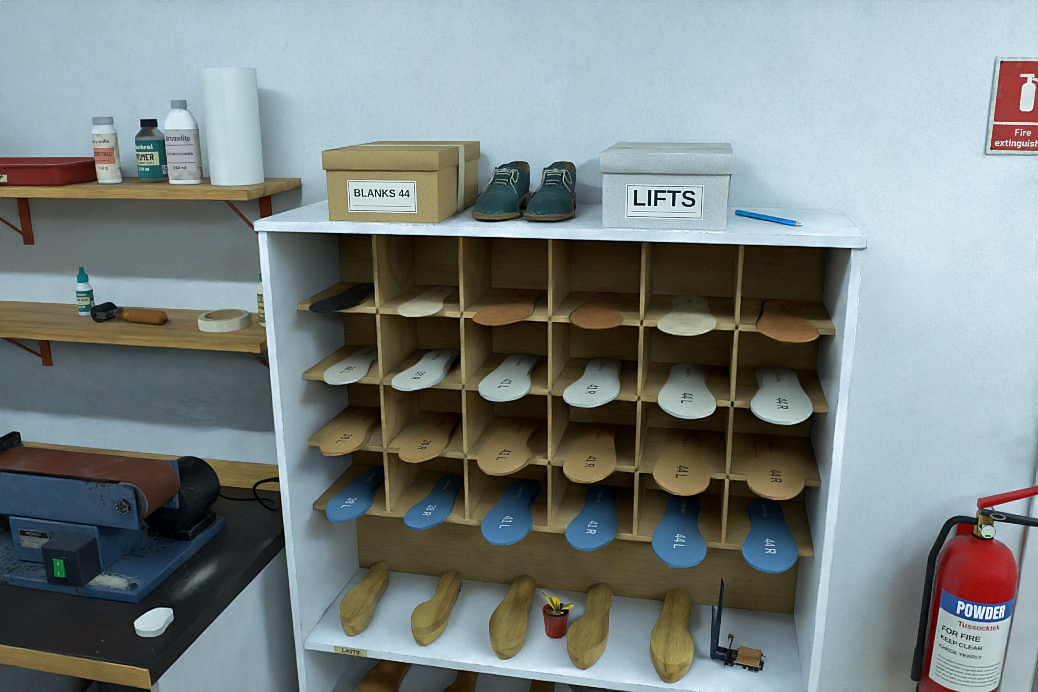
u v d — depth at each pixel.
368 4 1.769
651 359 1.812
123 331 1.855
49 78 1.962
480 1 1.722
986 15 1.544
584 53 1.707
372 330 1.926
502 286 1.837
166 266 2.026
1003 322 1.676
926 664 1.772
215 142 1.738
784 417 1.458
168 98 1.914
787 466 1.636
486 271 1.793
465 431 1.709
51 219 2.058
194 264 2.009
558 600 1.846
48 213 2.055
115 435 2.184
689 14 1.649
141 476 1.659
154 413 2.141
